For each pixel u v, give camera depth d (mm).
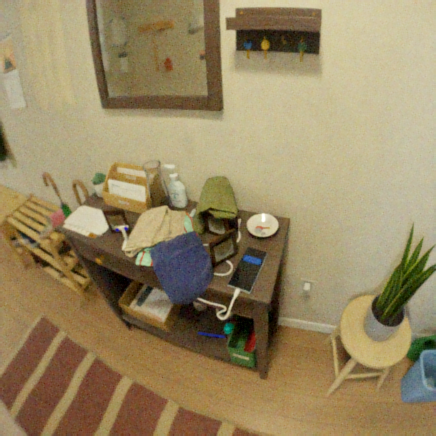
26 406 643
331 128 715
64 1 634
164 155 903
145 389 950
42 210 1281
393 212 810
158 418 844
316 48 597
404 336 827
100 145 959
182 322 1149
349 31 567
